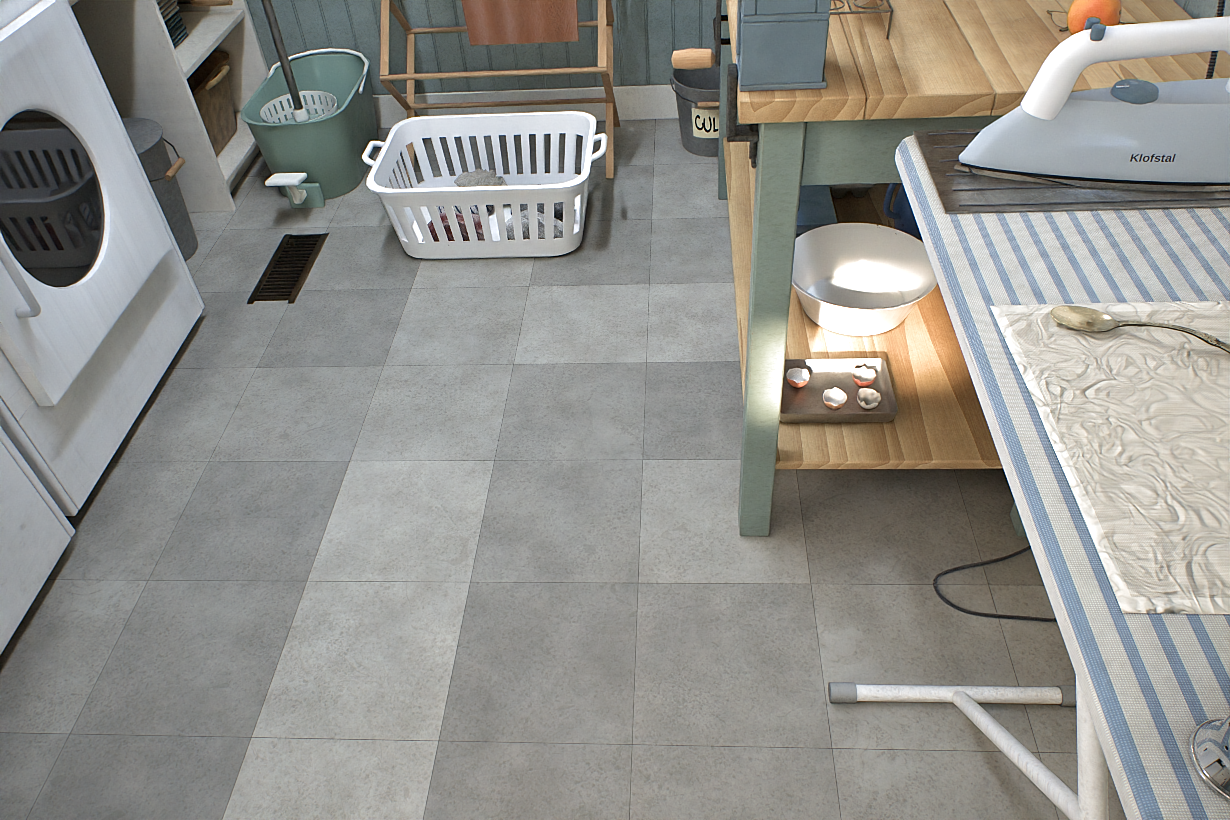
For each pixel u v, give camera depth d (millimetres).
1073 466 649
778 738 1420
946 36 1206
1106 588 576
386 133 3013
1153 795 482
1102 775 831
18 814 1403
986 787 1346
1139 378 711
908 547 1670
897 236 1897
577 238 2408
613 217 2553
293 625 1625
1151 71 1097
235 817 1379
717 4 1093
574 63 2872
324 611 1643
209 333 2270
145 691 1546
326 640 1598
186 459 1949
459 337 2199
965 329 776
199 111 2641
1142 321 739
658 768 1396
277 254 2506
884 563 1648
